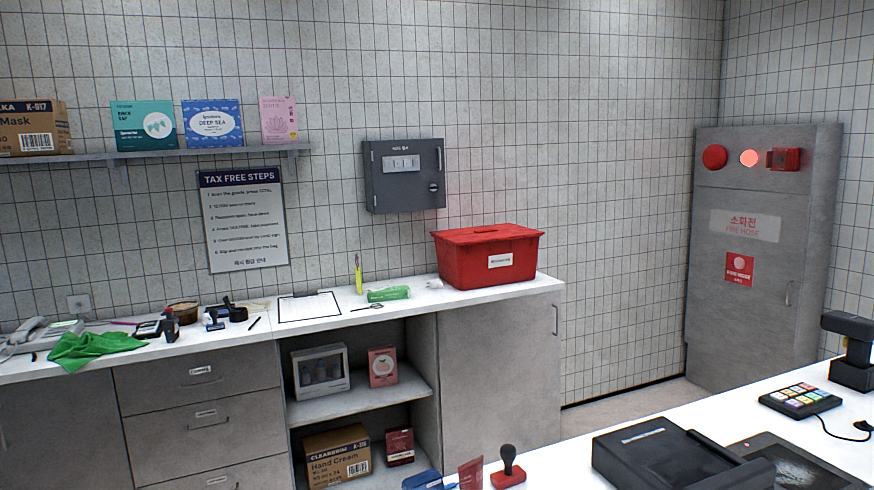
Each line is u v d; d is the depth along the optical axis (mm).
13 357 1571
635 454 847
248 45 1925
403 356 2382
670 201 2854
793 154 2276
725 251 2716
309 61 2016
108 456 1608
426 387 2107
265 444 1796
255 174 2010
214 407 1707
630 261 2819
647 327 2956
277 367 1764
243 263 2052
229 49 1903
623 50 2562
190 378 1662
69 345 1574
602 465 882
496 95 2344
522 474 878
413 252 2325
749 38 2649
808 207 2285
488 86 2321
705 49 2761
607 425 2654
